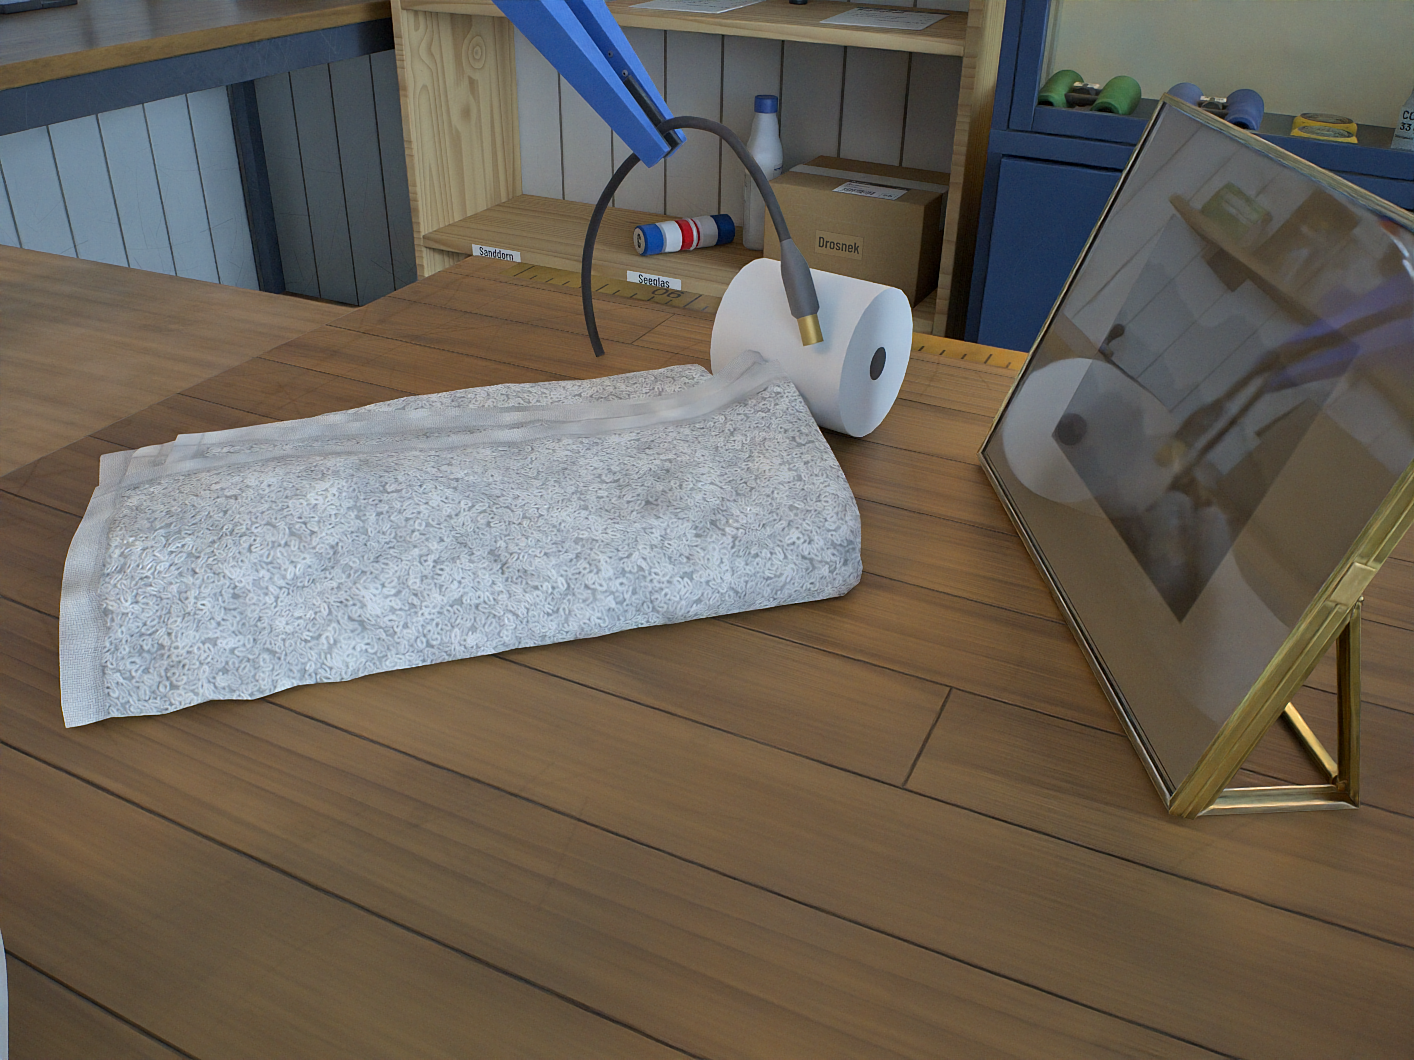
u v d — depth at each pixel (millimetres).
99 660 305
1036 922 256
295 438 389
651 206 2260
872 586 371
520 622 329
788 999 238
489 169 2247
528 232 2133
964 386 507
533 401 437
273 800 283
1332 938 252
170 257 2490
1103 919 257
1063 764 300
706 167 2174
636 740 306
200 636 312
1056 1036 231
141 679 306
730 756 301
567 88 2223
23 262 745
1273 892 263
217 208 2573
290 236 2698
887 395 468
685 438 385
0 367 598
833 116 2027
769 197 420
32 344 625
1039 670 334
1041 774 297
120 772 290
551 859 269
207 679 310
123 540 324
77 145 2226
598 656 336
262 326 651
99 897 256
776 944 250
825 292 439
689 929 253
